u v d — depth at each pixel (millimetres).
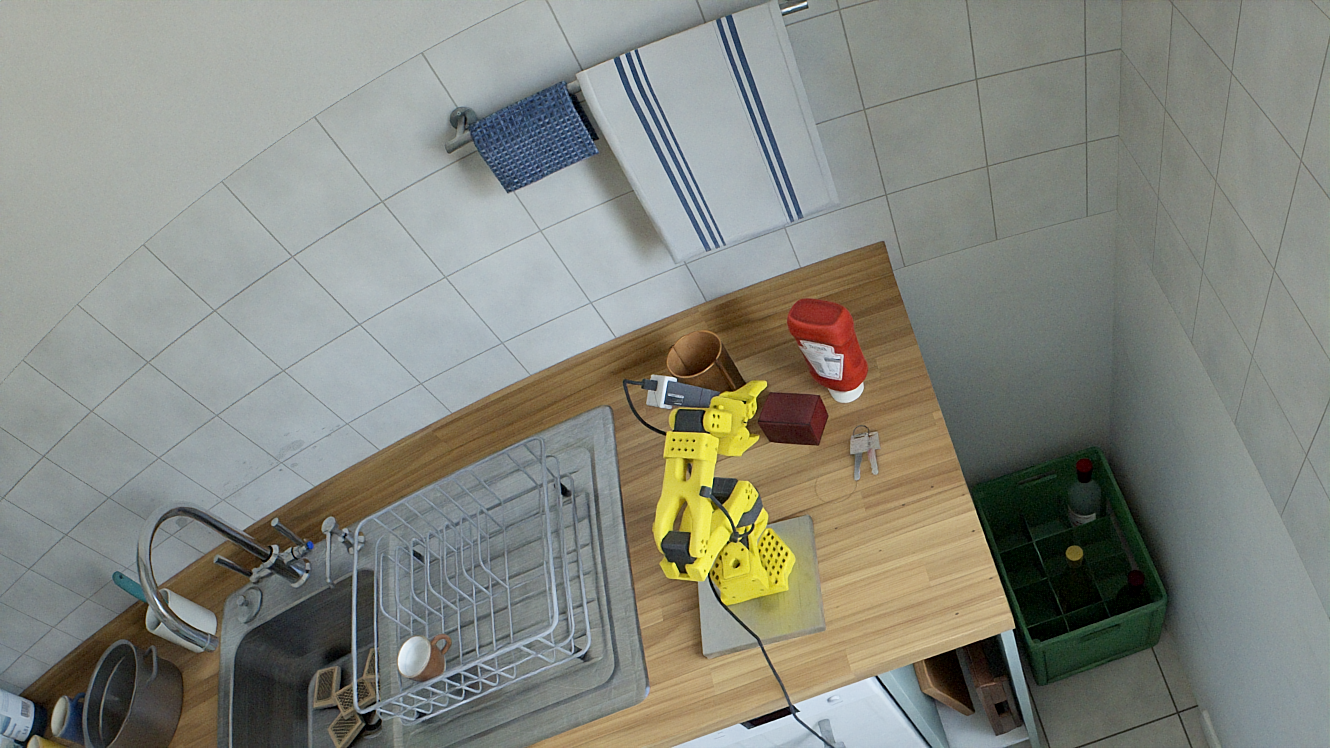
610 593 1066
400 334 939
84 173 465
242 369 835
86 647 1038
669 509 854
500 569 1093
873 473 1100
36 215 451
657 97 752
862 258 1159
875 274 1198
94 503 835
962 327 1402
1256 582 1263
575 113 727
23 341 554
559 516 1085
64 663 1028
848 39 838
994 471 1874
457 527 1119
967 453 1772
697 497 849
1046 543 1964
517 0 627
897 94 935
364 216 759
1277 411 969
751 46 741
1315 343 814
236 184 618
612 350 1130
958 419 1649
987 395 1608
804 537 1061
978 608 1043
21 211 431
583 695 1026
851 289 1205
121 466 822
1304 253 760
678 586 1068
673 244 948
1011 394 1630
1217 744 1841
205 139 547
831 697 1135
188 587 1089
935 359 1457
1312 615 1088
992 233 1220
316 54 553
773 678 1026
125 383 723
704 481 850
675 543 854
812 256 1141
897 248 1185
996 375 1559
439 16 597
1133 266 1281
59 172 438
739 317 1176
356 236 776
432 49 626
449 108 699
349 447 1063
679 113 783
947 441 1116
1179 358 1239
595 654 1048
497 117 695
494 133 704
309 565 1103
